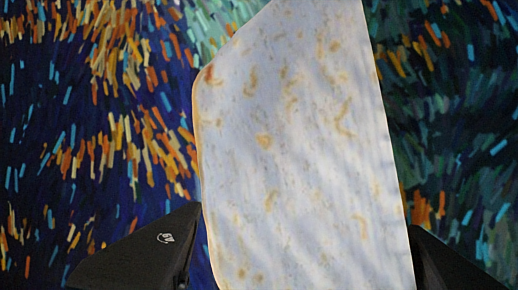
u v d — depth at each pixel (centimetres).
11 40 23.9
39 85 23.5
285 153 15.4
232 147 15.6
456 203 19.4
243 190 15.5
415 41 20.0
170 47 22.1
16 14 23.9
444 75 19.7
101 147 22.6
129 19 22.6
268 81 15.5
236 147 15.6
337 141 15.2
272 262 15.3
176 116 21.9
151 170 22.1
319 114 15.3
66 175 23.0
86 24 23.0
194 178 21.7
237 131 15.6
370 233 14.9
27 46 23.7
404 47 20.1
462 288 12.5
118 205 22.4
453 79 19.6
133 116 22.3
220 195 15.5
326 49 15.2
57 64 23.3
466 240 19.3
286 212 15.3
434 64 19.8
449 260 14.1
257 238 15.3
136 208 22.2
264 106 15.5
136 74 22.4
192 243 15.5
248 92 15.6
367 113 15.1
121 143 22.4
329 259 15.0
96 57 22.9
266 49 15.5
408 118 19.9
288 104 15.4
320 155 15.3
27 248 23.3
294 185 15.3
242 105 15.6
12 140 23.7
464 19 19.6
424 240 15.4
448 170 19.6
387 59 20.2
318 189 15.2
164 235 13.9
